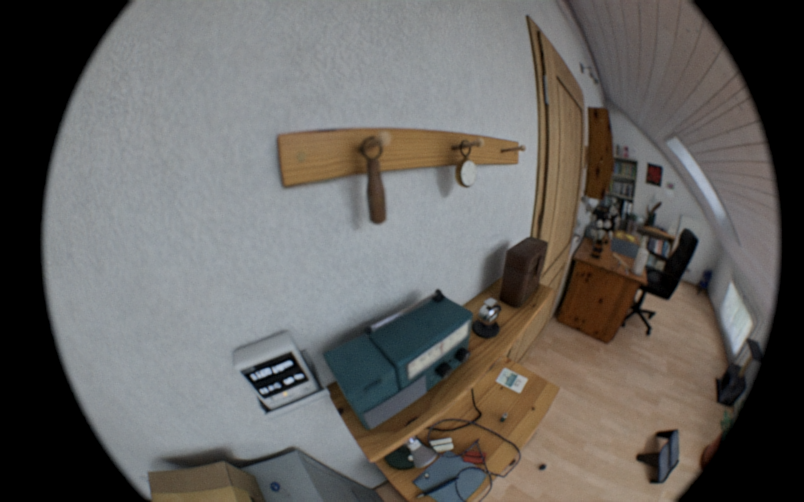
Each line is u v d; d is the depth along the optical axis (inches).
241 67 5.46
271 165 7.92
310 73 7.51
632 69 31.87
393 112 10.84
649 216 83.27
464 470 14.89
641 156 81.46
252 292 8.66
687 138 29.41
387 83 10.02
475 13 11.79
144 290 4.71
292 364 9.06
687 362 27.81
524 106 19.65
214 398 7.50
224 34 4.13
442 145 12.83
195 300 6.72
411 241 14.33
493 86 15.51
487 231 20.23
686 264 35.19
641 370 38.70
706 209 44.43
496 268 23.81
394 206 12.72
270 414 8.29
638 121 69.63
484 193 18.27
